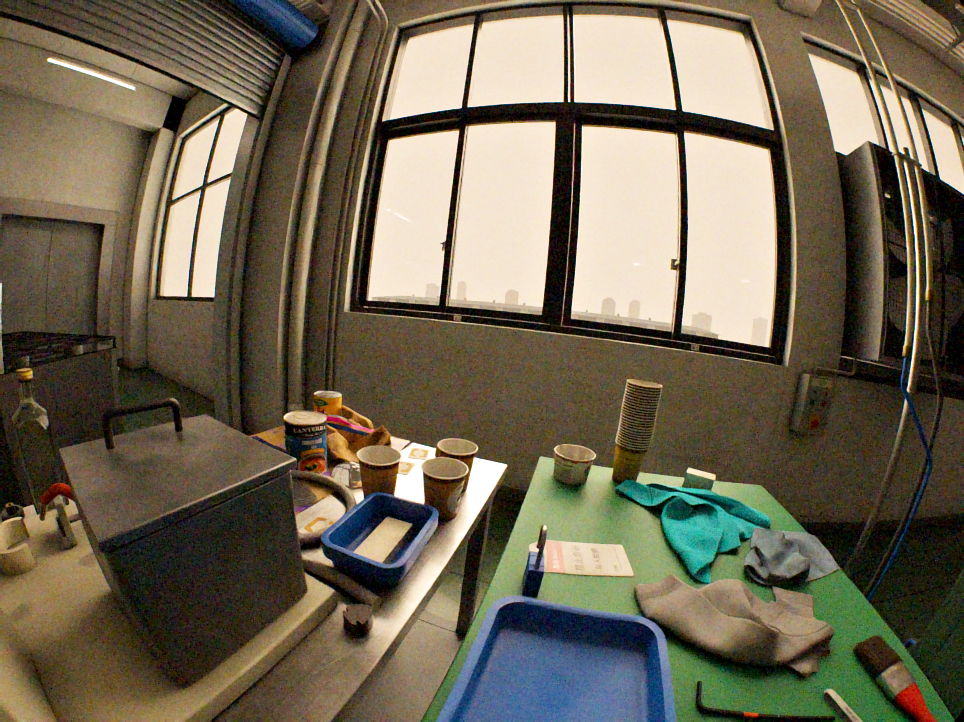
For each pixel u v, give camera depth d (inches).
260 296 86.90
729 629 8.72
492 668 9.07
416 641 29.89
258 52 64.44
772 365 56.69
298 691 7.21
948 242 26.05
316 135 81.60
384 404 89.04
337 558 13.64
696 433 64.00
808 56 38.73
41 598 3.97
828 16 29.80
